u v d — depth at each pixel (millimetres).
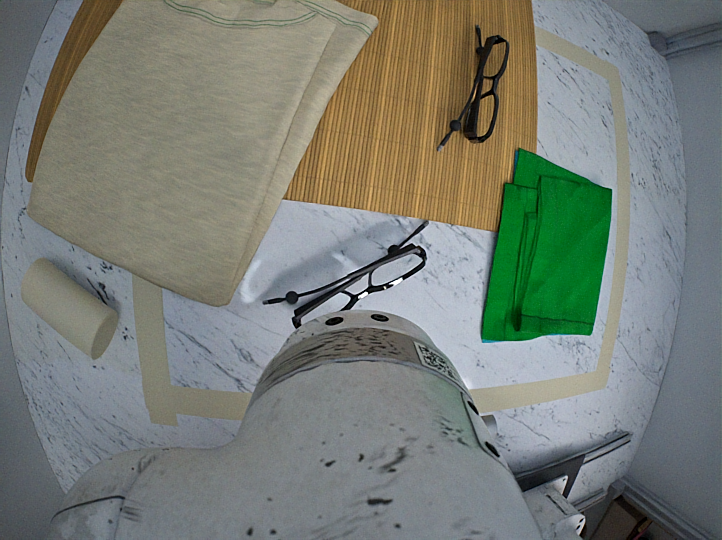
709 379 326
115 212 240
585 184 331
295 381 84
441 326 326
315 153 280
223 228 260
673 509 300
